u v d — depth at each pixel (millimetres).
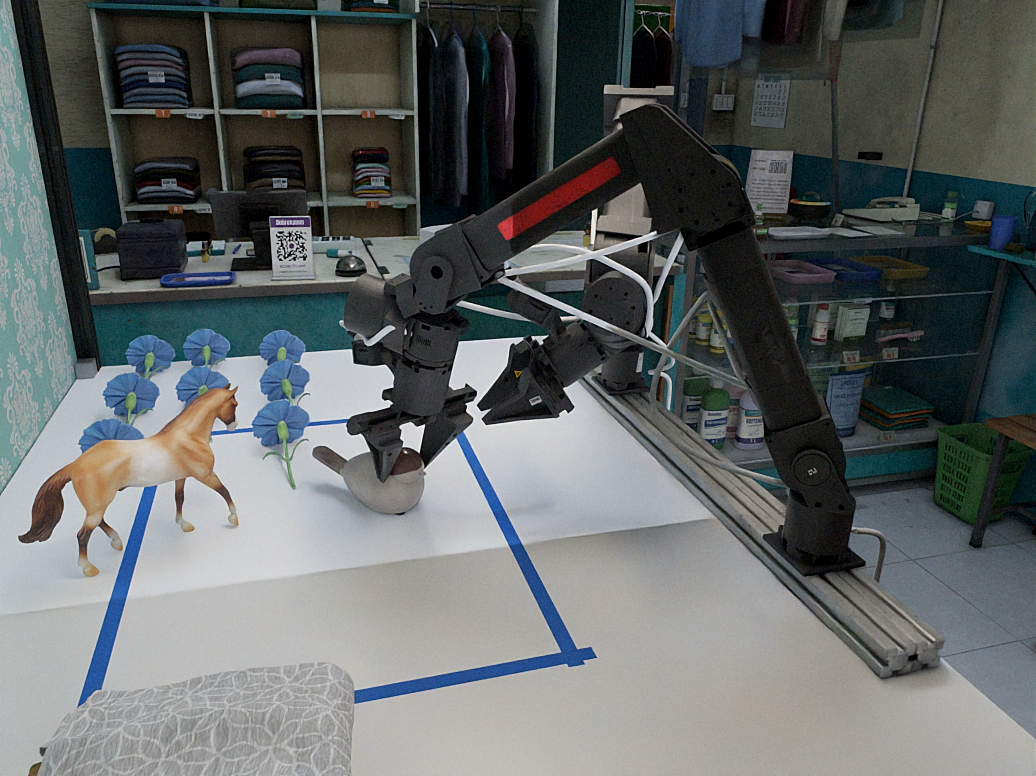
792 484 725
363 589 761
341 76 3659
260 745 528
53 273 1208
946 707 624
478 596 753
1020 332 2671
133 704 585
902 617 690
